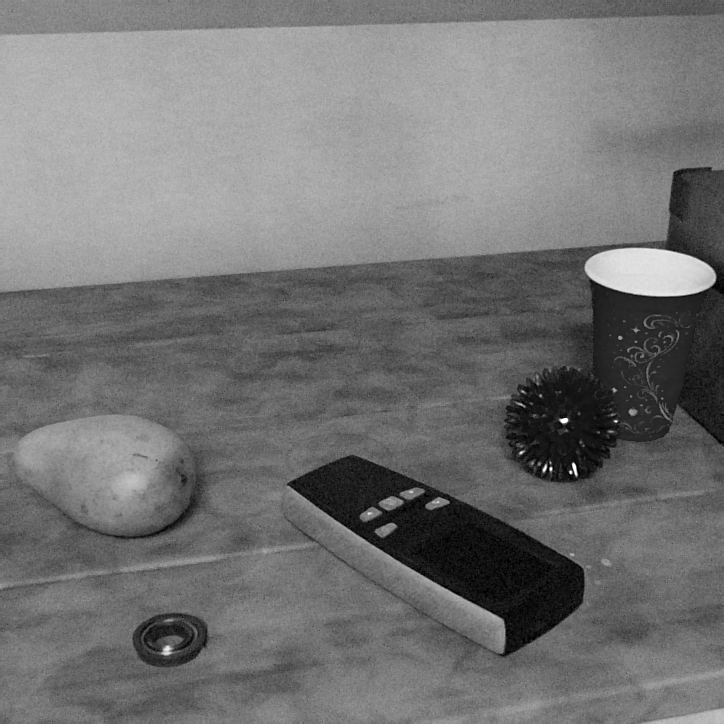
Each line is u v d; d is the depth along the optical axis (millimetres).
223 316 935
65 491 616
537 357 866
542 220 1091
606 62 1043
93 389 809
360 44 981
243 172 1000
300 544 633
